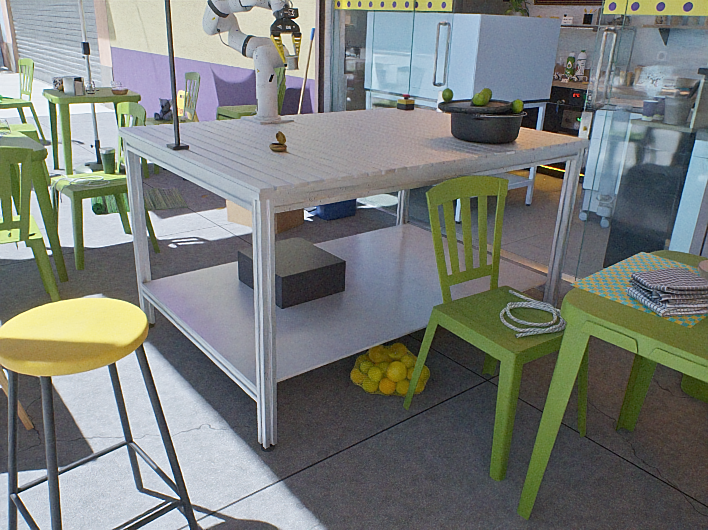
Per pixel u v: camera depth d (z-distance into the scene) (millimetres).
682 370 1344
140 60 7782
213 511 1797
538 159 2500
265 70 2682
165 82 7312
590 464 2053
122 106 3678
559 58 6357
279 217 4097
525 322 2018
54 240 3181
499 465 1945
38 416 2185
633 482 1978
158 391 2356
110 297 3114
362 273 2918
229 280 2783
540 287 2949
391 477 1959
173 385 2398
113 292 3171
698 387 2425
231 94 6105
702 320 1486
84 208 4495
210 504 1822
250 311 2498
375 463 2018
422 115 3152
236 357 2158
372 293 2708
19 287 3186
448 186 2106
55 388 2350
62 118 4882
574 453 2103
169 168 2186
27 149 2422
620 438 2189
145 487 1878
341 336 2329
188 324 2374
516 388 1893
